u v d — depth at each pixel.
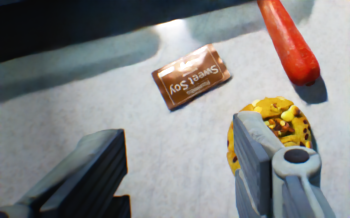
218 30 0.287
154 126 0.241
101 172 0.075
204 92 0.260
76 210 0.060
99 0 0.278
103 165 0.075
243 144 0.090
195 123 0.248
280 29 0.260
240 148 0.100
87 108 0.238
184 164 0.233
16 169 0.213
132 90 0.250
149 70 0.259
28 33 0.254
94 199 0.070
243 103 0.262
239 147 0.101
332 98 0.279
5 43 0.247
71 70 0.247
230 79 0.269
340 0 0.329
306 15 0.313
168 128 0.242
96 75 0.249
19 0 0.227
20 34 0.252
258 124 0.099
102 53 0.258
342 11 0.323
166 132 0.241
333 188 0.246
